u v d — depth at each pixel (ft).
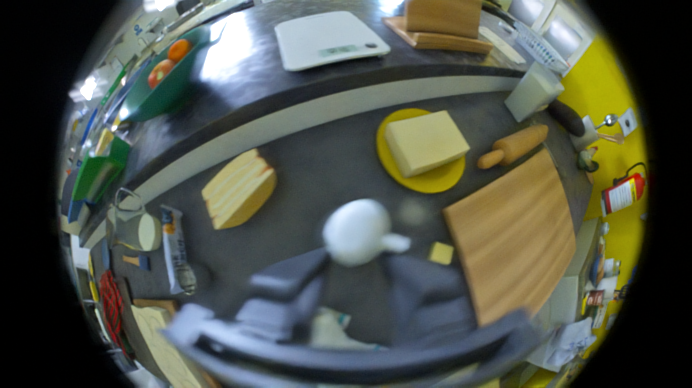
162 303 0.553
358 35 0.827
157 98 0.463
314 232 0.871
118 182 0.560
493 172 1.007
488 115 1.171
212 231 0.840
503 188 0.867
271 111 0.823
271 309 0.184
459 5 0.734
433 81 1.018
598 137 0.731
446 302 0.188
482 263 0.734
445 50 0.927
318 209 0.907
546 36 3.276
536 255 0.728
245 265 0.797
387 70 0.829
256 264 0.804
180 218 0.811
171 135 0.669
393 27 0.941
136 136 0.680
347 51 0.761
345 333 0.680
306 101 0.862
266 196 0.890
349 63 0.810
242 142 0.940
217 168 0.961
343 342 0.657
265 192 0.856
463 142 0.868
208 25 0.589
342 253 0.332
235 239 0.837
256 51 0.870
